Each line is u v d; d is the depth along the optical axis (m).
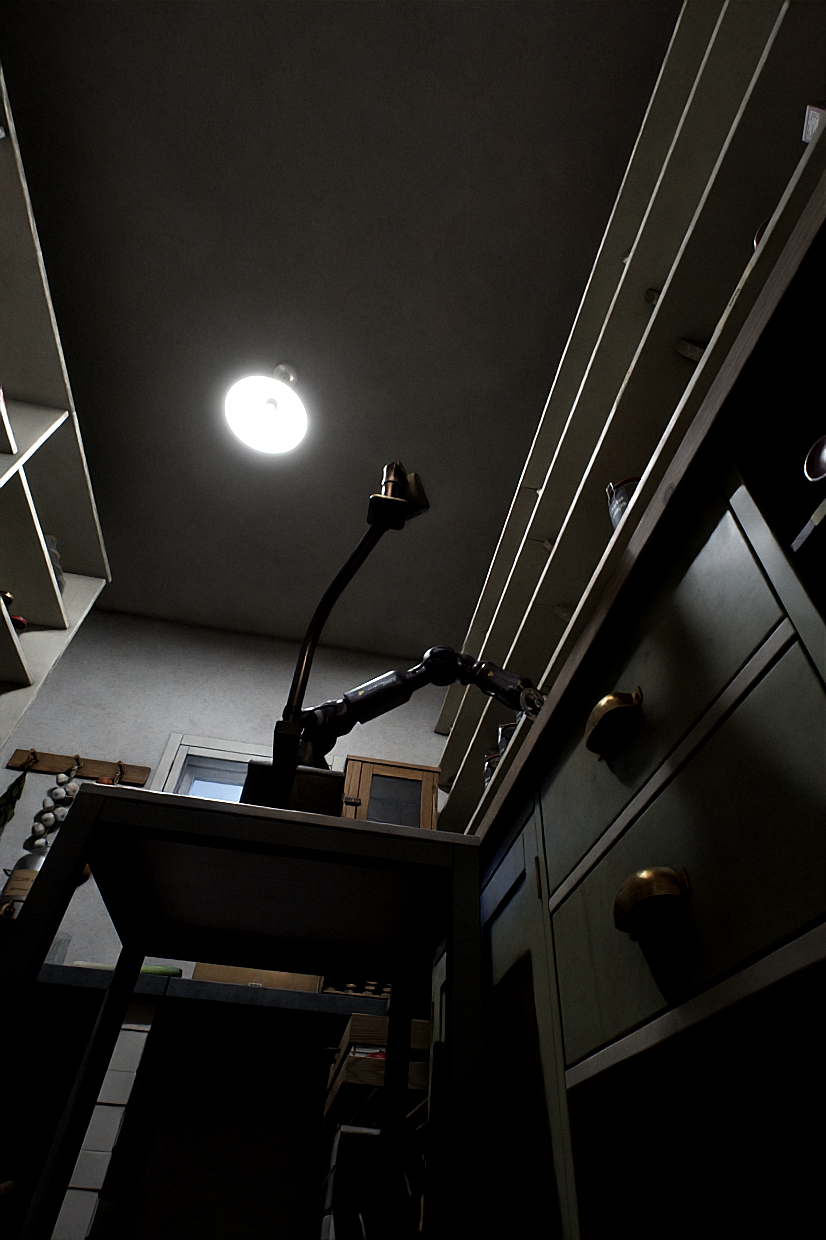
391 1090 1.087
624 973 0.536
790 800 0.376
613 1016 0.542
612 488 1.273
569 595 1.638
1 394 1.827
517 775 0.869
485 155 1.816
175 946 1.179
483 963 0.963
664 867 0.495
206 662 3.090
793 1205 0.578
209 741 2.777
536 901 0.777
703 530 0.529
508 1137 0.755
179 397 2.376
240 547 2.869
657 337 1.179
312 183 1.883
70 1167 0.953
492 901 0.969
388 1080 1.096
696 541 0.537
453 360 2.230
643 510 1.115
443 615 3.109
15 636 2.071
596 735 0.660
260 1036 1.935
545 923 0.733
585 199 1.879
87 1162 1.457
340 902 1.051
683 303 1.136
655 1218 0.554
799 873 0.360
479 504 2.646
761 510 0.454
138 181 1.900
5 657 2.128
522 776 0.867
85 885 2.289
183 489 2.664
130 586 3.073
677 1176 0.577
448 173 1.850
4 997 0.664
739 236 1.059
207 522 2.779
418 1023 1.257
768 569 0.432
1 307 1.894
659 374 1.227
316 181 1.879
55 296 2.143
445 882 0.901
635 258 1.339
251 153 1.839
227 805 0.858
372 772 2.505
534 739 0.818
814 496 0.484
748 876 0.402
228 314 2.157
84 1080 1.019
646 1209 0.557
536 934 0.758
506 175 1.847
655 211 1.278
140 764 2.655
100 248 2.033
